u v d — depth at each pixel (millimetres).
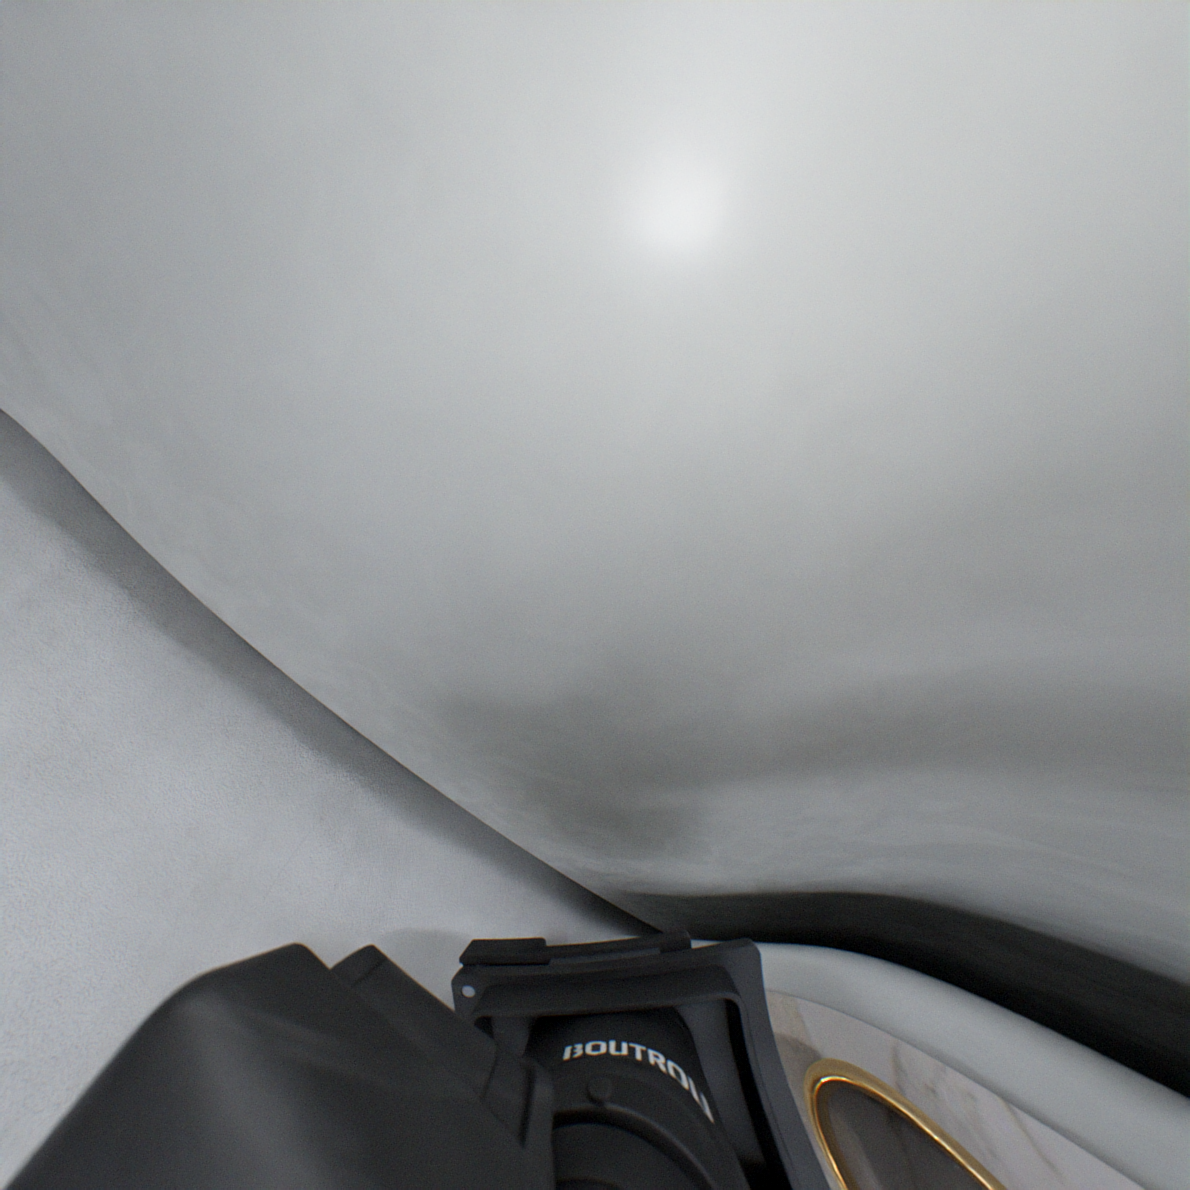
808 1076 159
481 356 82
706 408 74
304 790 264
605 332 71
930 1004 165
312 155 59
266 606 179
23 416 140
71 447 145
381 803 302
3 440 174
